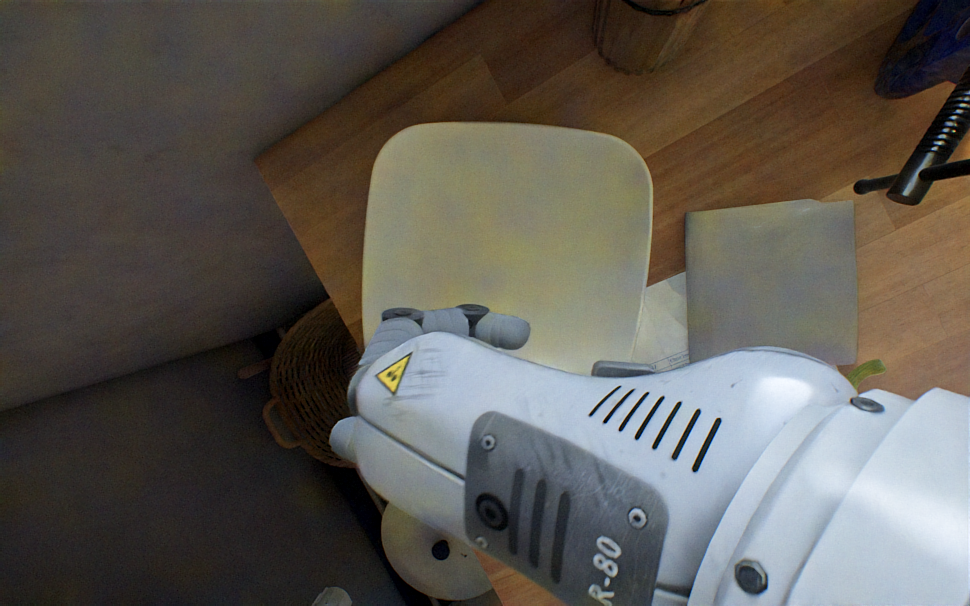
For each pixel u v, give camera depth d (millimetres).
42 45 204
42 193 293
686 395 82
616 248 329
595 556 80
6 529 648
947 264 316
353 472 1369
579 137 307
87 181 305
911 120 308
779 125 320
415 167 342
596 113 337
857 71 309
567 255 346
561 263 348
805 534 57
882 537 50
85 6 197
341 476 1312
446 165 343
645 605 77
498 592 403
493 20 339
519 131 313
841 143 316
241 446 1072
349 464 1127
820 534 56
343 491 1301
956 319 320
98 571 719
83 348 624
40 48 204
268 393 1232
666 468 76
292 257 729
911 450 55
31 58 207
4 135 238
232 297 771
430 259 362
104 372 805
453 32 344
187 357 1055
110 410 849
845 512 53
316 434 1183
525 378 101
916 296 322
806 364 78
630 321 320
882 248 321
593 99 336
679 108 328
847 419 64
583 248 343
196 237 475
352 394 125
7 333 459
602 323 339
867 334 330
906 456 55
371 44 322
